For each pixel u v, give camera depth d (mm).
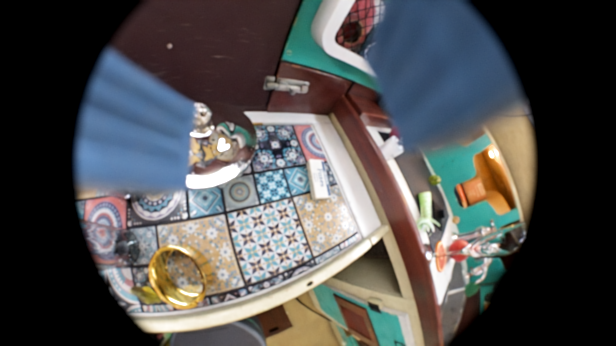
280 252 160
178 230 119
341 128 351
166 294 64
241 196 176
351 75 254
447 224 328
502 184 276
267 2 95
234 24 106
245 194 180
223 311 88
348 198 248
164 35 74
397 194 216
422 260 166
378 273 368
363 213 245
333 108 329
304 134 283
